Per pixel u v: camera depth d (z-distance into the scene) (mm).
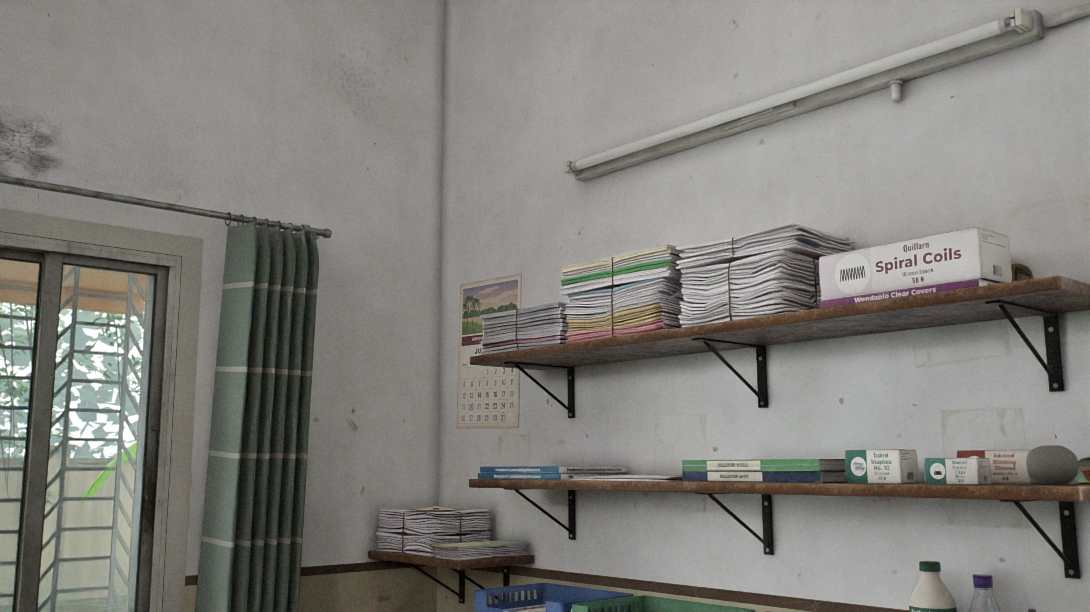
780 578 2155
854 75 2062
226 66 2829
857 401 2060
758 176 2312
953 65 1967
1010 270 1723
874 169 2086
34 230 2437
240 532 2554
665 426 2447
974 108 1935
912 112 2034
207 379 2681
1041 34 1839
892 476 1747
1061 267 1783
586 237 2733
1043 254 1809
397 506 3024
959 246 1688
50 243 2457
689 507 2364
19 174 2433
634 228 2598
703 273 2109
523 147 2983
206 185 2746
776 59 2308
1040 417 1783
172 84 2717
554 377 2772
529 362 2588
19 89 2456
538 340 2477
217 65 2811
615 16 2737
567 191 2812
